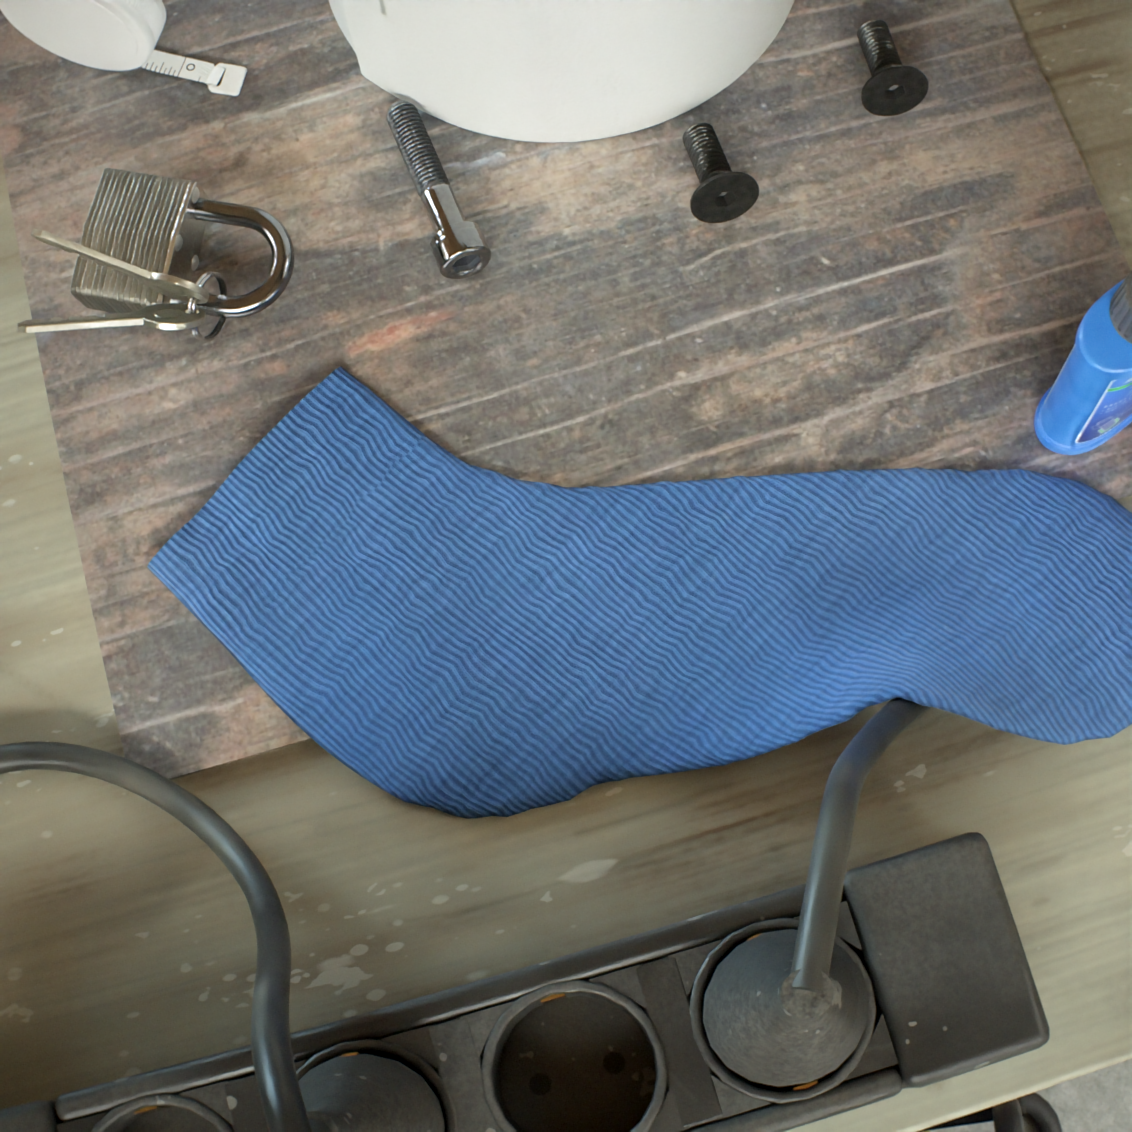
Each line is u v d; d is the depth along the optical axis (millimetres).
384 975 481
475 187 543
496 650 499
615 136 546
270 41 562
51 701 507
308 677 500
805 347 524
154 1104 433
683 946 439
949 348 521
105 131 556
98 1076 476
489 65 507
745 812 489
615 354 526
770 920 439
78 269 521
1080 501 502
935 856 441
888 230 533
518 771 492
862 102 536
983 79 546
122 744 500
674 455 516
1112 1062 465
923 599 495
